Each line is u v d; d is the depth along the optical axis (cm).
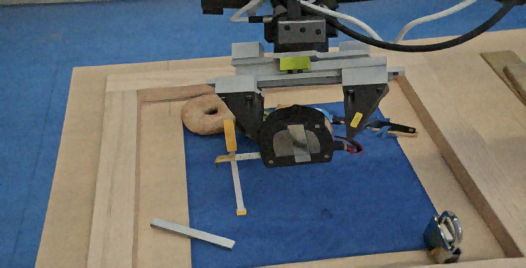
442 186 67.4
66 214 64.7
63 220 64.0
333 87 83.1
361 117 52.9
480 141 69.5
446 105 75.1
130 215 60.8
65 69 223.7
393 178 68.2
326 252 59.8
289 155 54.1
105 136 70.9
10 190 173.5
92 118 78.0
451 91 81.9
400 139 74.0
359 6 261.5
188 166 70.3
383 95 53.6
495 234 61.5
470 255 59.8
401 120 77.0
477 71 85.7
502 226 59.7
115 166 66.7
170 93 80.2
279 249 60.1
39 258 60.2
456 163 68.0
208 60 89.2
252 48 55.6
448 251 54.8
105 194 63.3
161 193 66.9
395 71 52.3
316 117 52.2
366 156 71.2
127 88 78.9
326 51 55.1
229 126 69.1
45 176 177.8
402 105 79.6
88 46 236.8
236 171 69.2
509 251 59.2
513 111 78.2
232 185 67.5
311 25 46.8
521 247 57.4
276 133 53.0
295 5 47.9
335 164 70.1
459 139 69.8
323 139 52.7
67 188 67.8
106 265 56.0
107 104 76.0
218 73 81.6
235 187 67.1
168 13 258.5
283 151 53.9
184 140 74.1
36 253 155.4
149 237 61.9
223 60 89.1
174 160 71.3
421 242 60.8
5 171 179.9
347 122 53.4
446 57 88.8
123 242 58.1
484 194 62.8
